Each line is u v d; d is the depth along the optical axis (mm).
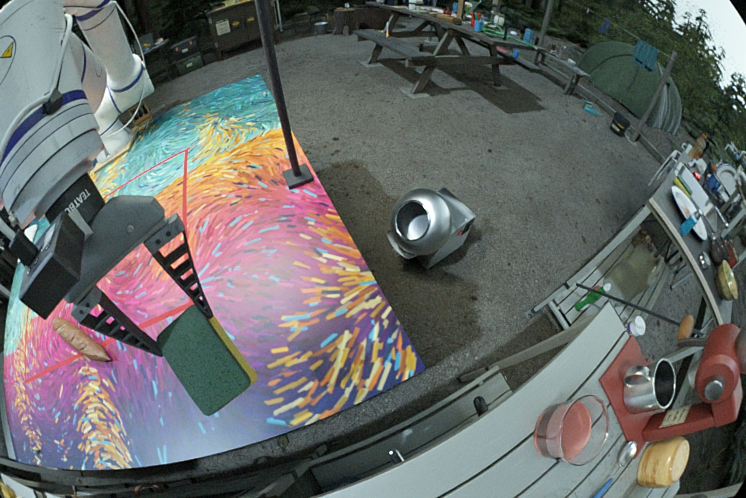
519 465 216
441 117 2065
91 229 124
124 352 369
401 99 2227
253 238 510
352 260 484
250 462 822
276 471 581
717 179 480
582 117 2405
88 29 237
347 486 220
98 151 119
